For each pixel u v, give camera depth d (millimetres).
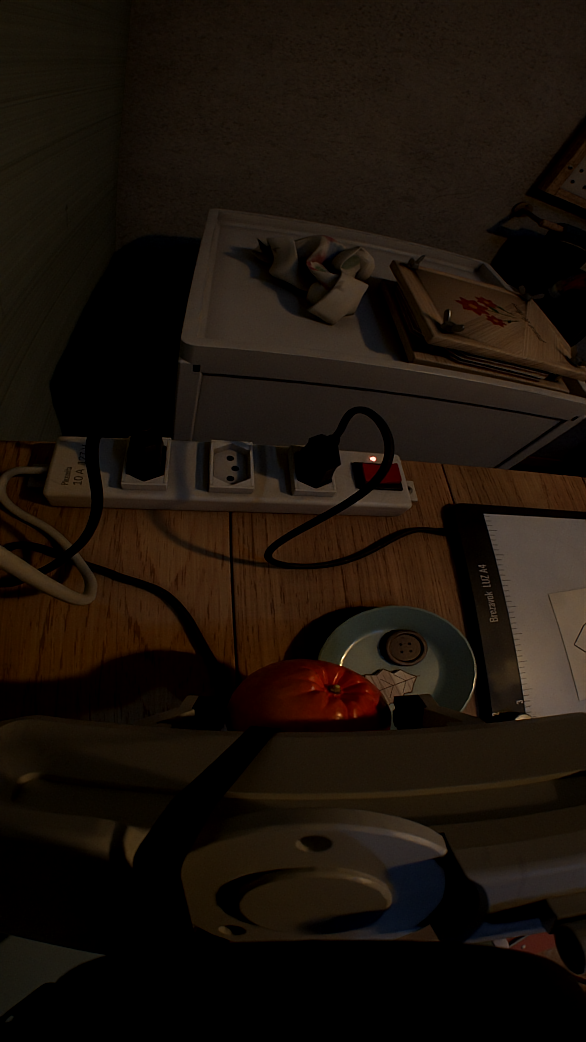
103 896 55
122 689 219
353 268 392
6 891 55
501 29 245
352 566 293
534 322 409
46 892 55
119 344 810
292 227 486
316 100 355
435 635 270
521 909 54
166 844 58
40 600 232
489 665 268
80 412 590
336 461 260
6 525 249
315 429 436
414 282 385
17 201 225
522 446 490
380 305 430
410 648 264
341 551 297
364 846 63
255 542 285
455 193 504
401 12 236
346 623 252
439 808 82
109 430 868
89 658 223
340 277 349
